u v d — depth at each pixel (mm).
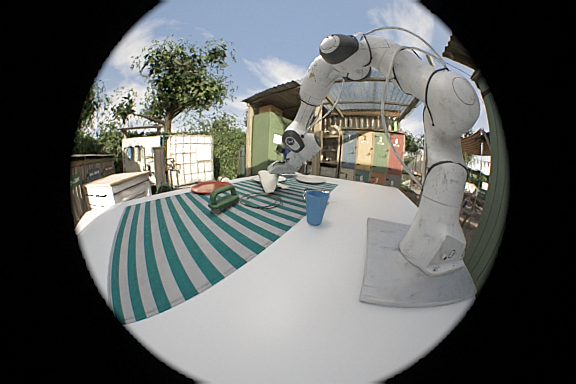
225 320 94
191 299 106
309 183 967
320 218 373
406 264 162
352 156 2203
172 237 231
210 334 63
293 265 224
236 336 74
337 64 252
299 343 74
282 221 399
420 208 186
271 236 317
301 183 955
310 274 201
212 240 266
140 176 699
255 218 406
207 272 171
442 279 76
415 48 78
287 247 279
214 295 130
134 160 1489
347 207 527
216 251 233
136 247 137
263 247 272
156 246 178
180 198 490
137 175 638
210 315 93
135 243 145
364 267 202
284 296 153
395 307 93
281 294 157
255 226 358
